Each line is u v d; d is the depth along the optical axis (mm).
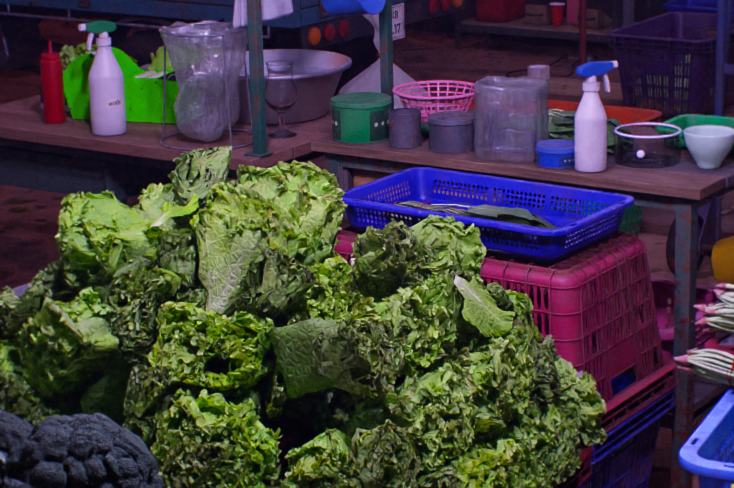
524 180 4212
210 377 3102
